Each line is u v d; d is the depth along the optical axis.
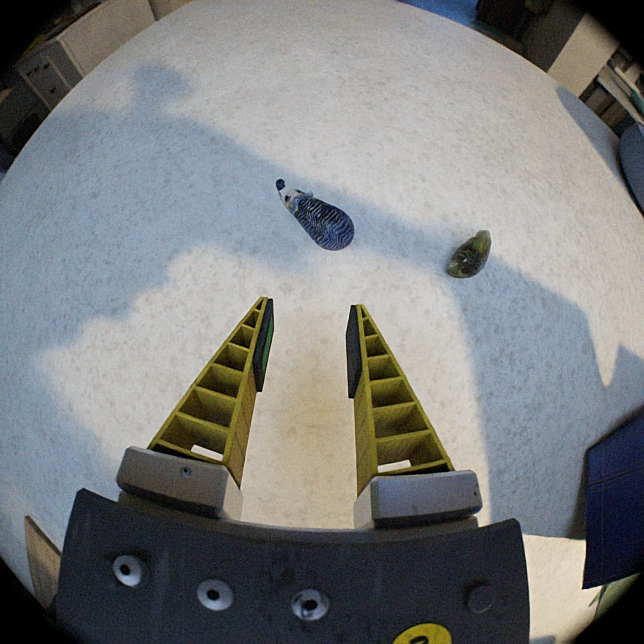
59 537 0.157
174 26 0.283
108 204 0.215
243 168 0.220
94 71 0.267
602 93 0.351
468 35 0.286
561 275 0.211
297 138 0.226
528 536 0.171
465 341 0.200
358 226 0.212
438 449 0.068
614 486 0.140
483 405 0.193
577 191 0.231
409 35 0.271
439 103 0.241
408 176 0.221
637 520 0.091
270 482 0.182
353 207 0.215
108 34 0.533
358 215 0.214
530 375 0.196
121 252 0.207
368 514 0.056
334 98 0.237
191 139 0.226
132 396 0.189
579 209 0.226
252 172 0.219
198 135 0.227
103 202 0.216
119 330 0.197
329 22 0.272
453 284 0.207
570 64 0.336
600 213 0.228
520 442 0.187
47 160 0.230
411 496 0.055
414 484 0.058
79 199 0.217
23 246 0.209
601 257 0.218
